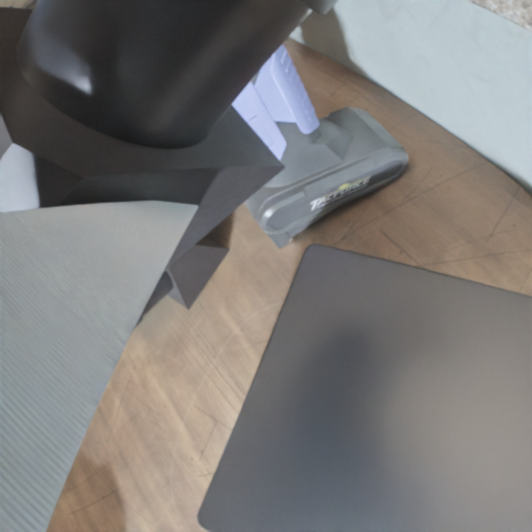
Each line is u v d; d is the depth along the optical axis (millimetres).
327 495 154
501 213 212
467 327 160
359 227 240
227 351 240
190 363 246
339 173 220
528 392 141
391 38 216
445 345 161
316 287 190
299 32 309
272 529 156
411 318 170
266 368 184
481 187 221
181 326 257
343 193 230
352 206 246
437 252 218
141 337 265
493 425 142
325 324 182
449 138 240
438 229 222
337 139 216
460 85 197
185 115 51
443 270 213
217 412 229
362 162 221
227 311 250
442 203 227
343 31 253
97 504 231
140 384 253
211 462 218
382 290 179
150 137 51
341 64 298
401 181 241
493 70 164
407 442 152
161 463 228
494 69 163
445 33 173
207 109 52
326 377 174
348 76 287
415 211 231
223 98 53
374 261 185
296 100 178
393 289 177
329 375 173
